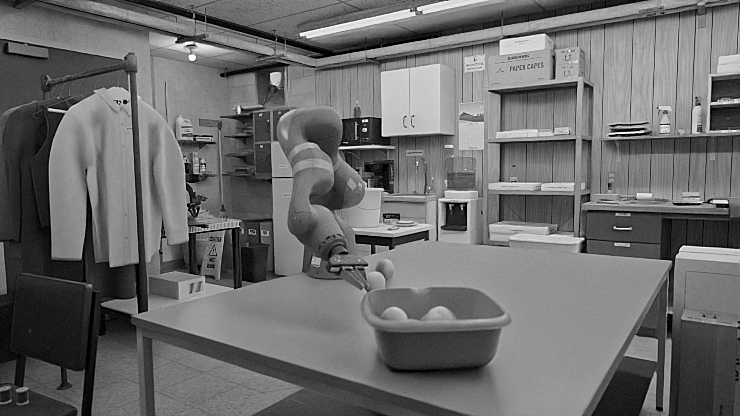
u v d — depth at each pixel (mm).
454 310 1351
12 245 2445
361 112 5424
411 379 1069
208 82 6366
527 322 1452
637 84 3909
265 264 5314
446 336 1065
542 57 3950
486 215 4261
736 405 1873
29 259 2312
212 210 6492
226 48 4656
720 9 3577
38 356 1641
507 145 4534
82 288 1558
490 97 4591
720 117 3610
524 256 2520
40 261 2362
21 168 2281
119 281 2682
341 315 1542
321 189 1612
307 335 1360
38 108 2329
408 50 4771
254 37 4983
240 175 6460
